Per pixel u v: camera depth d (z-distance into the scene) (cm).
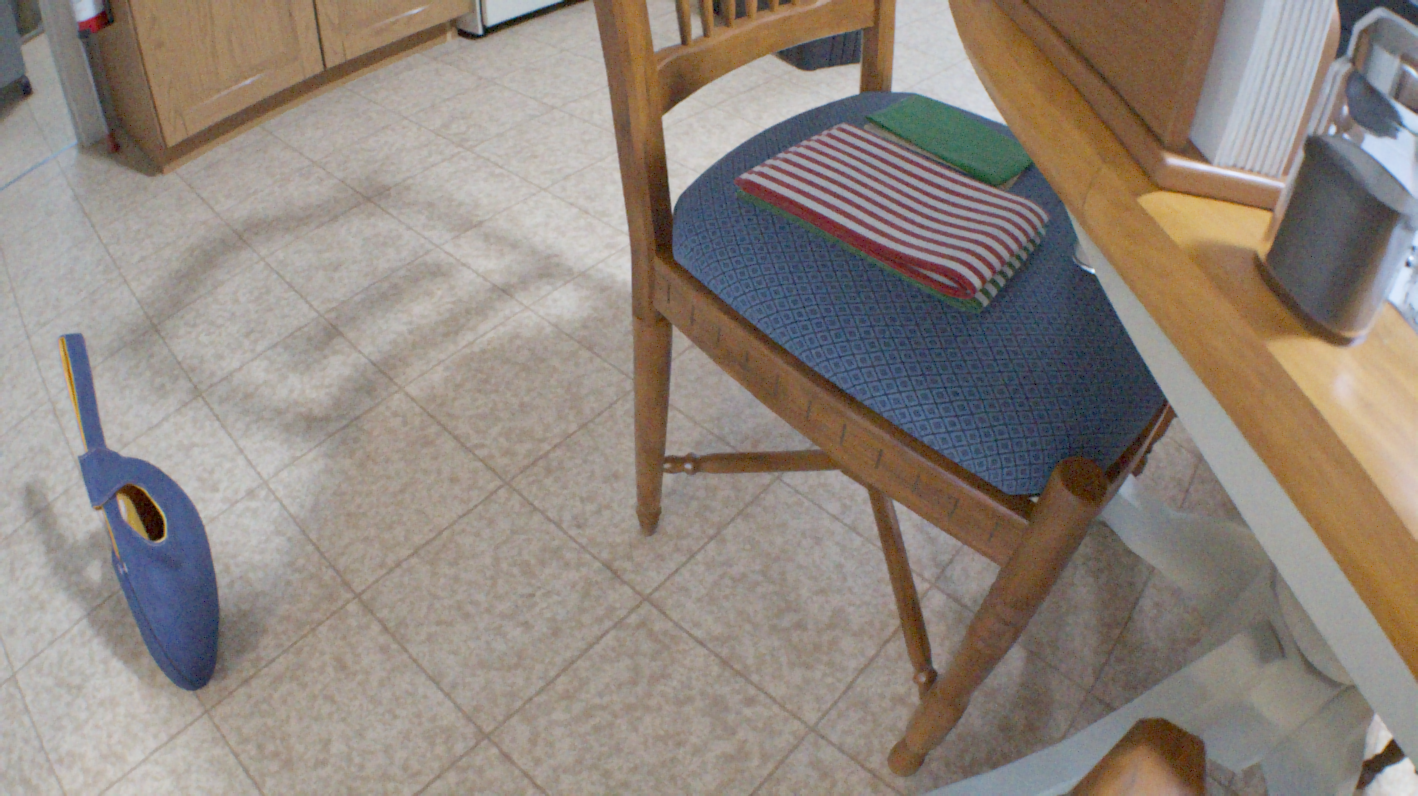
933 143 74.9
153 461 111.0
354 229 150.7
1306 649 56.5
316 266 143.0
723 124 178.5
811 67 199.8
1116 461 55.9
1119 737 68.6
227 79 161.0
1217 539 79.0
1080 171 23.9
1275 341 17.1
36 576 95.0
